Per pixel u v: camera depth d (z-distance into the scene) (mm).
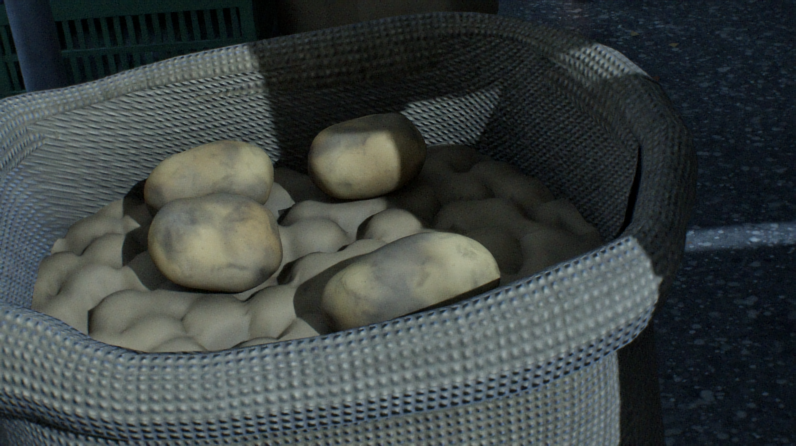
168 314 577
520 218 635
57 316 594
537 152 669
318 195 674
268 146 708
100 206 689
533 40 656
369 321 518
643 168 538
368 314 517
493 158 711
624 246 479
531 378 466
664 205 505
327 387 444
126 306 587
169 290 591
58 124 660
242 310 575
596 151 611
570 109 632
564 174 650
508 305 456
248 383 440
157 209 628
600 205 615
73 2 1648
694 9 1845
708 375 1090
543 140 659
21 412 466
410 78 704
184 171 622
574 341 464
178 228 568
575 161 634
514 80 675
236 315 571
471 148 718
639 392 551
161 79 687
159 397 440
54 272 630
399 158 630
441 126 717
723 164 1423
